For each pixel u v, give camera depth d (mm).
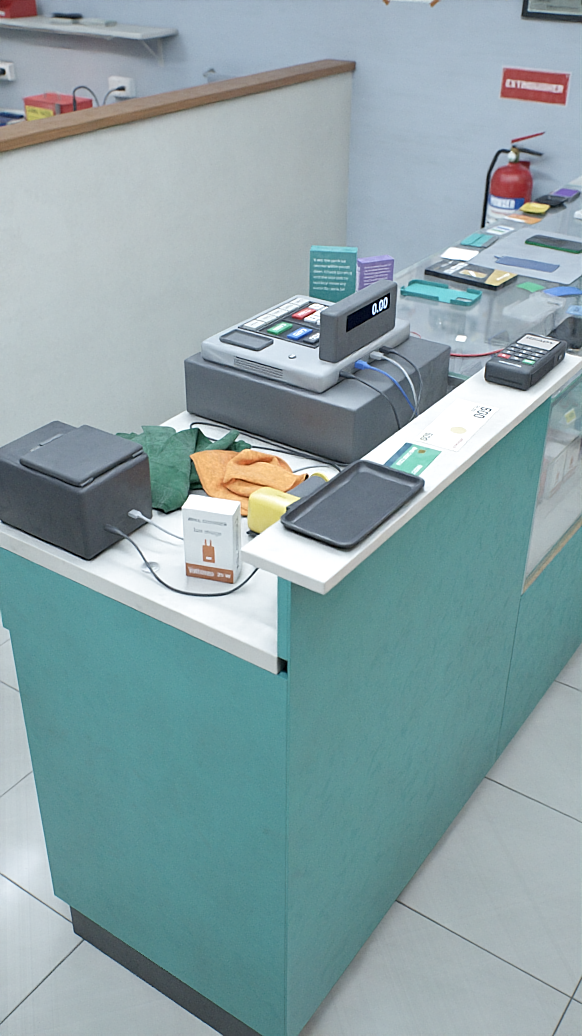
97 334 3125
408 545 1454
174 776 1518
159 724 1481
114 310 3154
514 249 2507
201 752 1450
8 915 1997
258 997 1660
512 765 2348
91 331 3099
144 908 1754
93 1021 1813
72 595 1466
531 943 1953
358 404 1634
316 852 1524
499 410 1544
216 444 1650
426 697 1724
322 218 3960
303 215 3847
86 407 3184
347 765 1519
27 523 1476
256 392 1718
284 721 1311
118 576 1407
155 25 4235
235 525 1357
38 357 2952
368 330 1739
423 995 1860
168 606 1350
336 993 1862
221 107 3277
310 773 1413
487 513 1694
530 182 3511
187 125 3171
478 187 3736
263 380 1710
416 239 3971
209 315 3558
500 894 2048
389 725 1616
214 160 3328
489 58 3514
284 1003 1621
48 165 2767
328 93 3739
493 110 3583
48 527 1450
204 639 1333
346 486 1340
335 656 1362
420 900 2034
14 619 1587
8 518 1498
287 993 1606
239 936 1611
